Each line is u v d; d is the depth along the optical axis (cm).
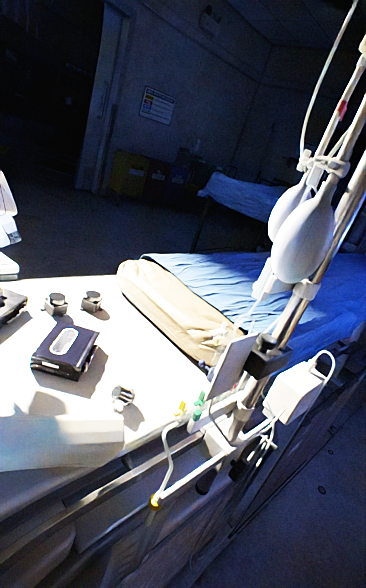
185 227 490.2
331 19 423.1
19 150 594.0
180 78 481.5
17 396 50.5
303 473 158.4
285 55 547.9
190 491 74.6
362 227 275.6
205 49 483.9
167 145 526.3
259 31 527.8
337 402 99.0
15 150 583.7
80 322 71.7
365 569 130.4
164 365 67.8
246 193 254.7
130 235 380.7
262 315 84.2
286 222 30.2
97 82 426.2
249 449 90.6
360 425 205.1
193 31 453.5
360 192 38.9
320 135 522.1
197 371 69.5
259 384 51.3
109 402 55.1
